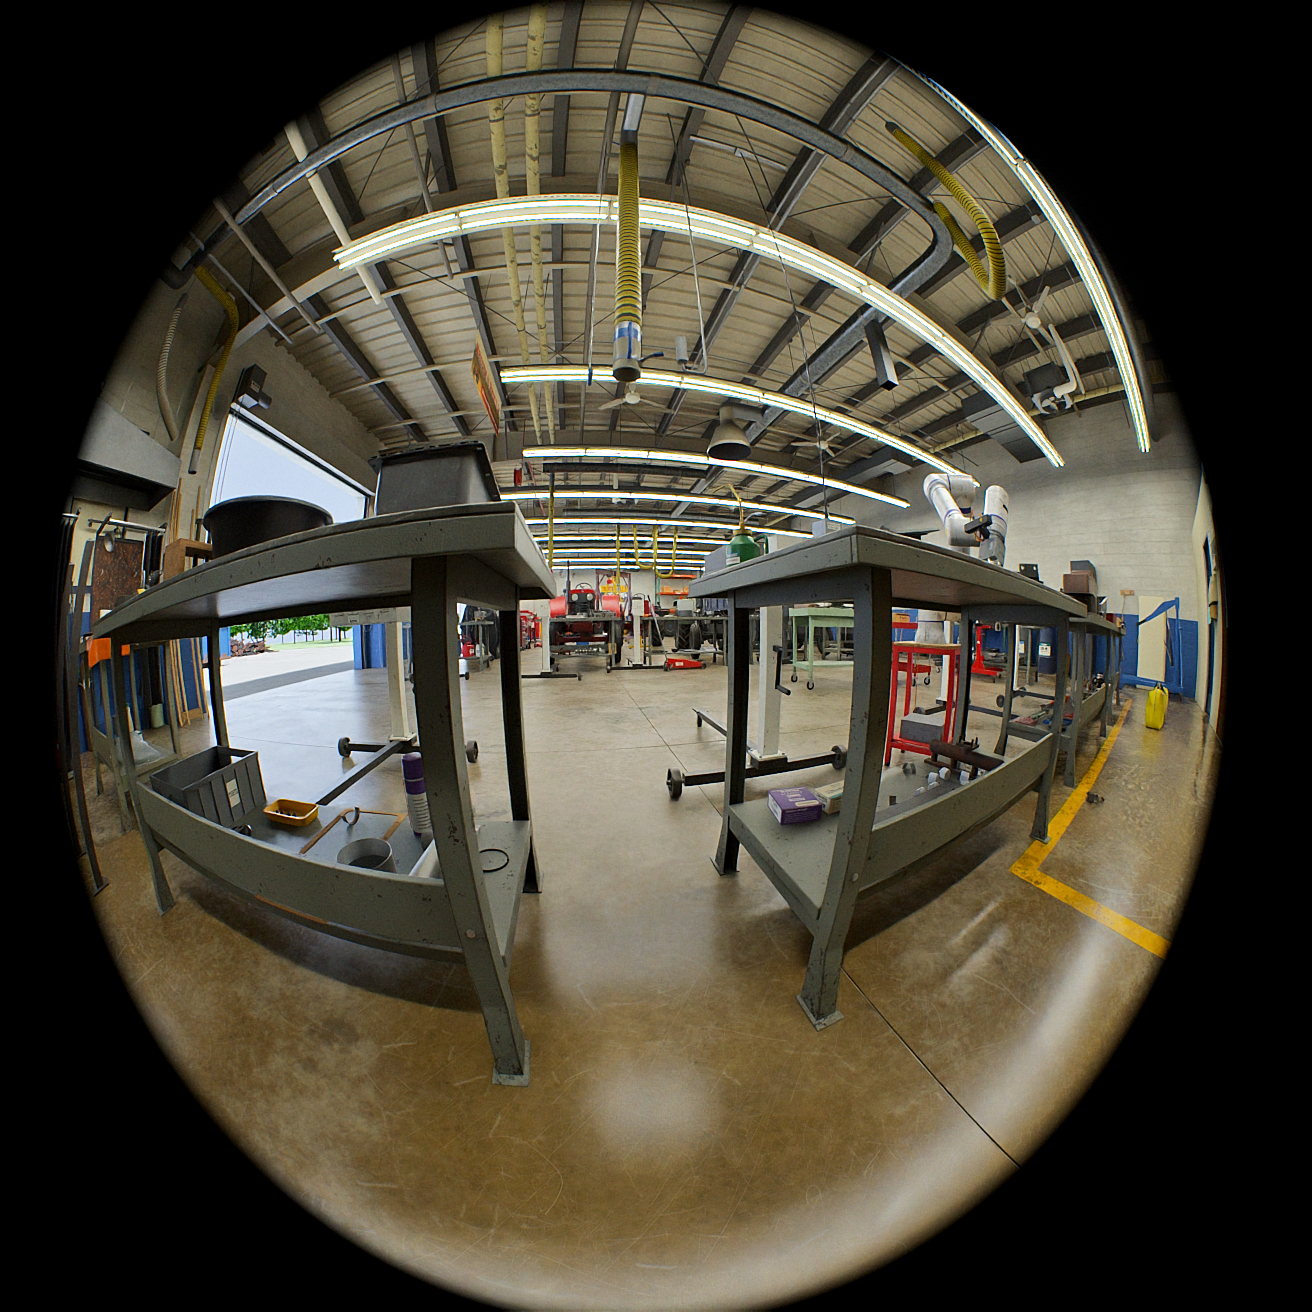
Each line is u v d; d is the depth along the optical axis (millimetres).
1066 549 3698
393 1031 432
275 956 442
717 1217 147
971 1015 338
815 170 1257
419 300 3348
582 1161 265
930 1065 289
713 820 1464
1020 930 458
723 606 2023
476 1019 536
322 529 301
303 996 390
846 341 3225
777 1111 334
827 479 7296
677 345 1322
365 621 1570
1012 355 2594
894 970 572
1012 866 704
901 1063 331
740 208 2225
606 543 16740
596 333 4964
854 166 929
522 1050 468
